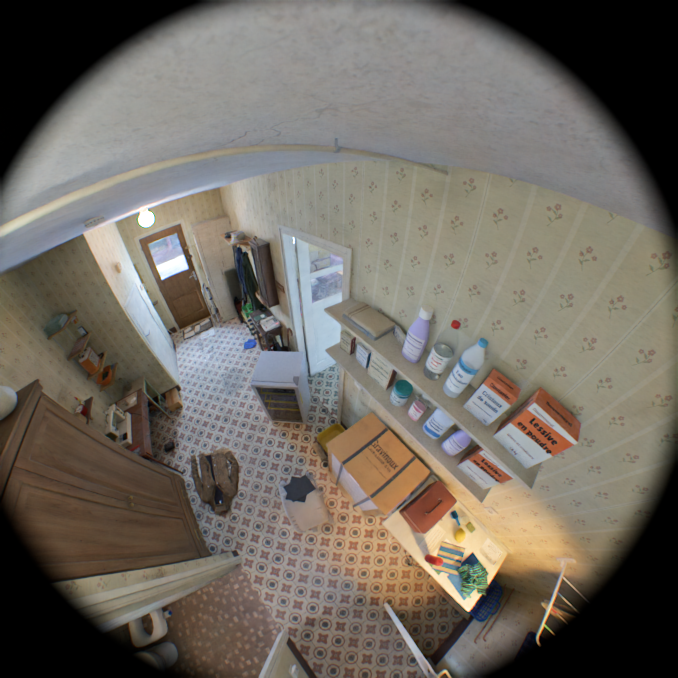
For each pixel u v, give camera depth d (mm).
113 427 1291
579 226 247
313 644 759
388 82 84
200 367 3155
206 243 2939
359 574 1259
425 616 874
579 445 373
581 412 362
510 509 688
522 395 553
